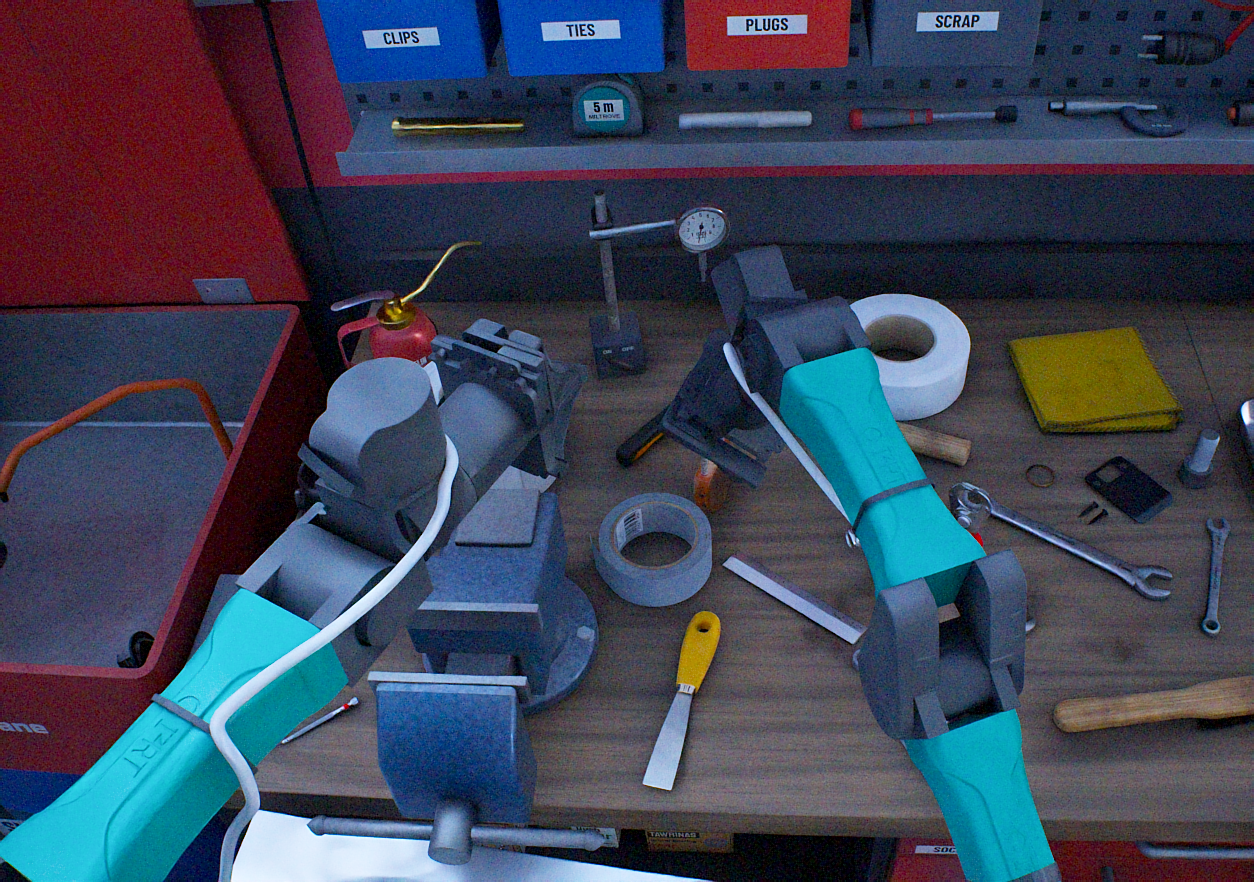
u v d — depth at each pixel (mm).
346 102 1289
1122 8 1135
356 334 1555
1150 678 1050
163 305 1582
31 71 1221
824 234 1411
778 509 1223
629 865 1408
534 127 1241
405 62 1079
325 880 964
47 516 1555
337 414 629
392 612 650
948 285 1414
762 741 1041
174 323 1517
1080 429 1255
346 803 1045
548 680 1080
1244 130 1146
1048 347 1342
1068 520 1182
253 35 1273
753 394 896
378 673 911
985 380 1329
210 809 590
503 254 1443
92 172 1334
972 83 1211
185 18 1160
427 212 1434
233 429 1643
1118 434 1256
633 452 1268
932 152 1151
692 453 1287
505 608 944
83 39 1187
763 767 1023
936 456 1241
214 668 599
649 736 1053
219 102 1244
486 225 1442
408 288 1487
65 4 1153
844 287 1430
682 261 1421
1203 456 1171
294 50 1284
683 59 1220
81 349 1566
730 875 1389
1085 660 1069
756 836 1420
